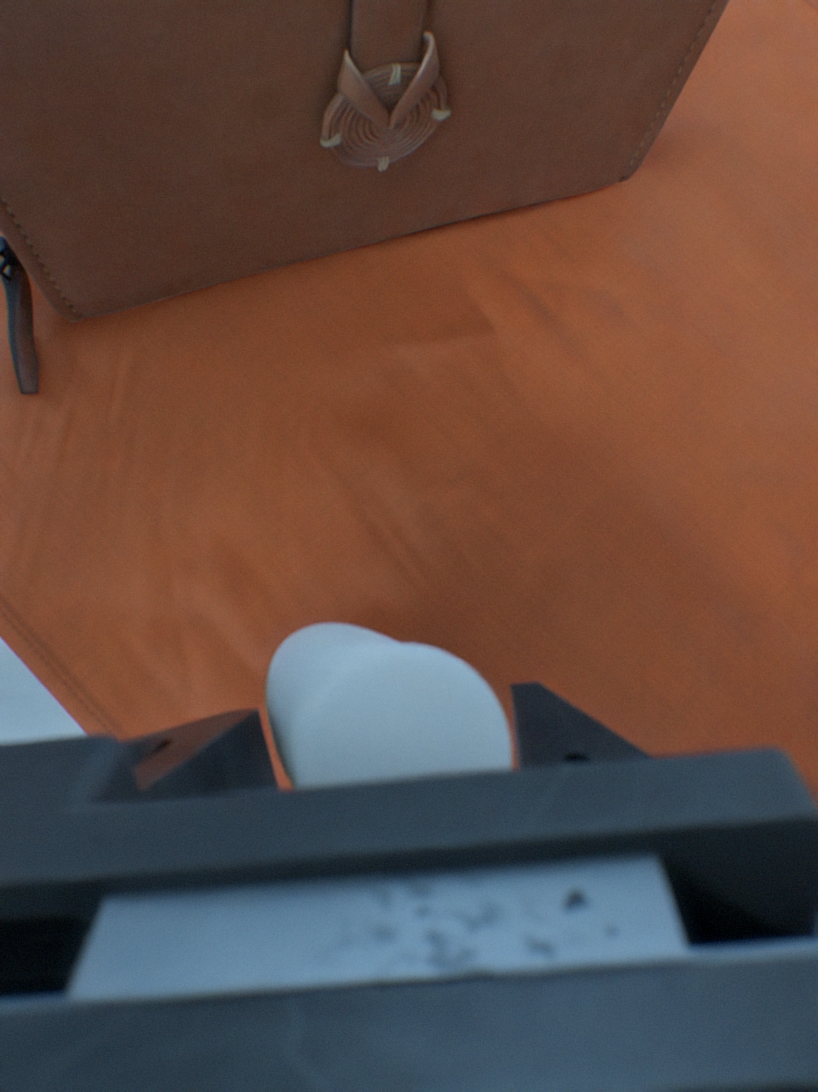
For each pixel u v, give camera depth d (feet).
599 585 0.772
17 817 0.213
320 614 0.738
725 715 0.751
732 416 0.832
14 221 0.630
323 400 0.792
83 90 0.535
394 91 0.615
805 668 0.771
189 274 0.761
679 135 0.917
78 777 0.225
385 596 0.748
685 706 0.750
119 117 0.565
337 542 0.757
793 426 0.836
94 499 0.745
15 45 0.489
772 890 0.193
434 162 0.731
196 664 0.716
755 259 0.885
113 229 0.667
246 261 0.773
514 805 0.196
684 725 0.745
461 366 0.816
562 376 0.825
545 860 0.189
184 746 0.312
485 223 0.862
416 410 0.799
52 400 0.765
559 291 0.850
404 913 0.182
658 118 0.794
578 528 0.784
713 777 0.196
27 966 0.211
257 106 0.598
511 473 0.792
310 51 0.568
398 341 0.816
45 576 0.722
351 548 0.757
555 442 0.805
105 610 0.720
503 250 0.856
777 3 0.983
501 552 0.770
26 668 0.705
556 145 0.769
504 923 0.177
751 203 0.903
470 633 0.747
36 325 0.782
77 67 0.518
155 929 0.187
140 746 0.331
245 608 0.733
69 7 0.479
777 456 0.826
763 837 0.186
